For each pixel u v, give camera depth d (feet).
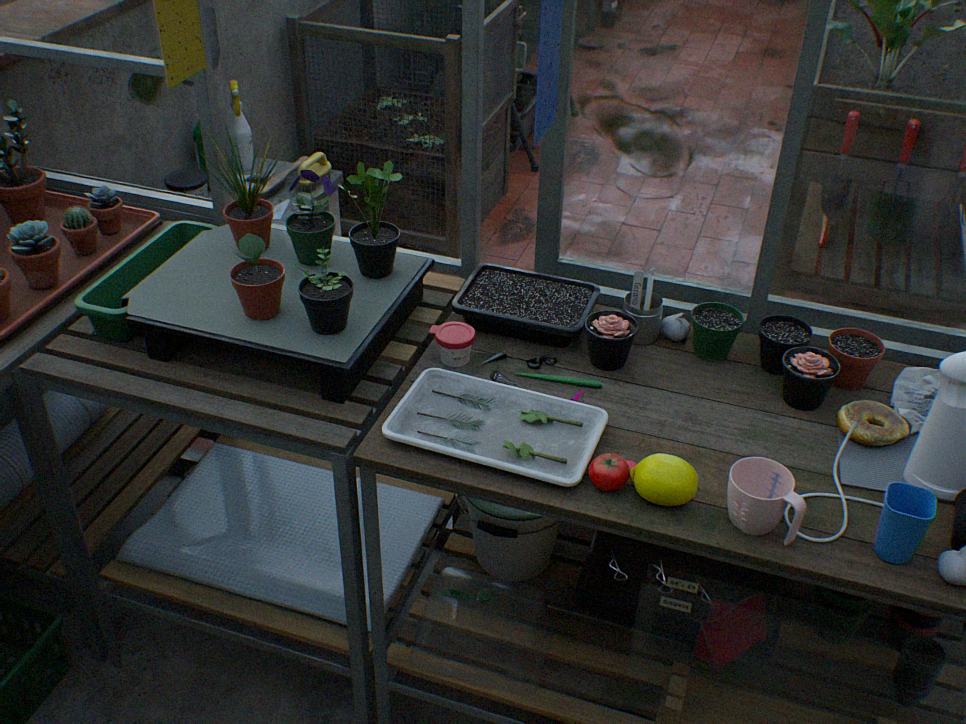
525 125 14.438
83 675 7.057
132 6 8.540
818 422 5.307
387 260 5.792
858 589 4.426
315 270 5.930
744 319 6.105
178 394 5.412
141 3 8.647
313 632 6.335
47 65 7.766
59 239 6.758
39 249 6.153
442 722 6.798
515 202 13.109
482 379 5.429
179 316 5.507
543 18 4.000
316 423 5.232
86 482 7.417
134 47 8.699
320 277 5.301
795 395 5.336
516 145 14.333
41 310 6.020
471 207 6.289
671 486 4.623
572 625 6.413
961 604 4.311
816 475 4.967
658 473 4.649
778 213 5.643
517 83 15.253
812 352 5.441
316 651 7.256
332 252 6.107
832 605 6.108
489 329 5.906
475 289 6.018
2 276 5.901
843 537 4.624
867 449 5.111
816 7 4.988
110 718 6.781
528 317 5.777
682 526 4.665
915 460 4.807
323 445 5.123
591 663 6.177
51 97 7.877
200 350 5.748
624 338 5.479
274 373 5.580
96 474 7.490
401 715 6.837
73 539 6.501
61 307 6.089
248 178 10.015
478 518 6.424
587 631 6.376
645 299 5.775
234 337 5.351
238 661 7.175
